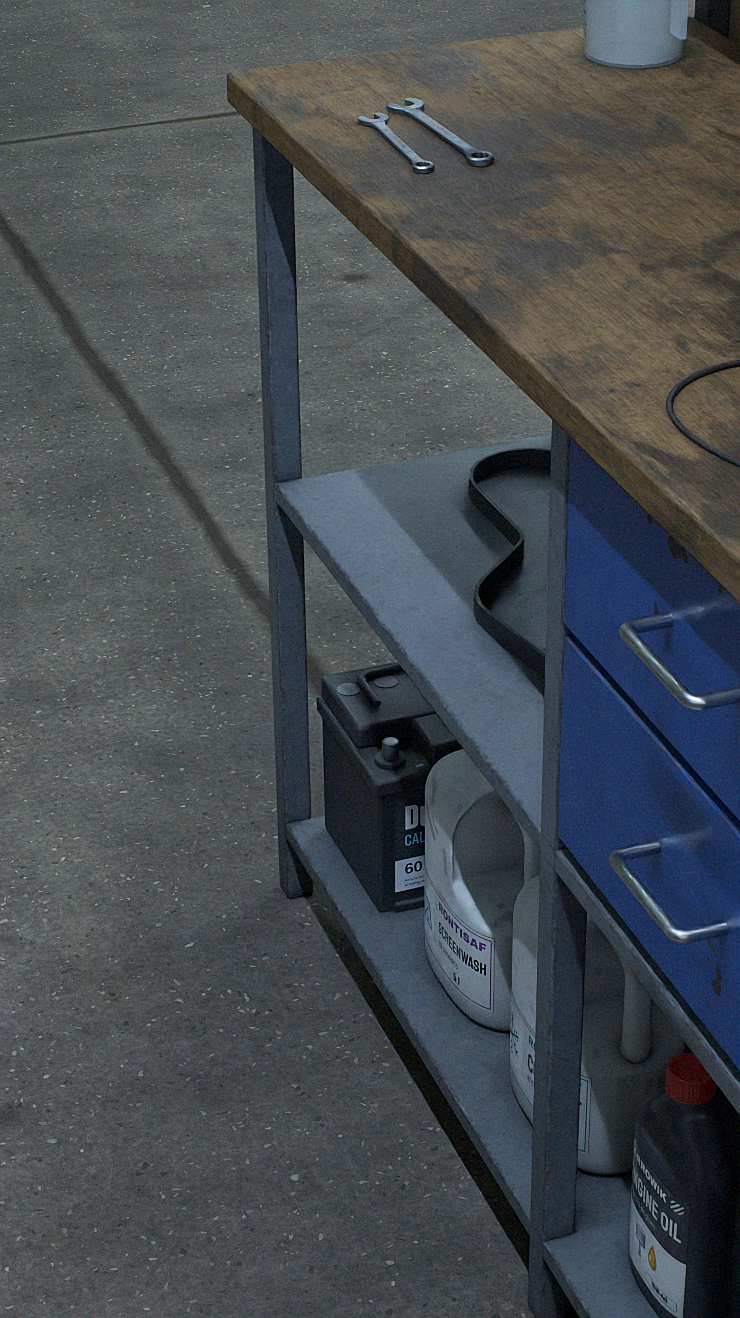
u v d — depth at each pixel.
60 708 3.098
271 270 2.393
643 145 2.142
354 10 5.549
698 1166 1.992
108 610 3.303
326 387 3.883
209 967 2.657
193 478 3.625
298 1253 2.298
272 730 3.051
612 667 1.787
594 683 1.824
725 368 1.755
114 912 2.742
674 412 1.696
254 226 4.459
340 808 2.625
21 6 5.602
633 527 1.708
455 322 1.892
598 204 2.026
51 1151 2.417
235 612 3.295
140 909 2.746
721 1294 2.053
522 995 2.243
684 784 1.708
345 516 2.439
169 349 4.011
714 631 1.619
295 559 2.554
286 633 2.592
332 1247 2.304
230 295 4.195
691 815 1.707
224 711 3.089
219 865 2.814
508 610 2.281
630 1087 2.182
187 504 3.556
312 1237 2.315
